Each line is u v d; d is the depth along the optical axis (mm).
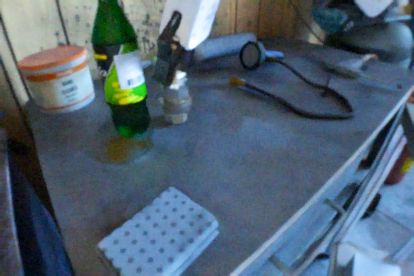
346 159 320
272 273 548
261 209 256
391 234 1120
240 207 259
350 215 863
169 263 186
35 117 439
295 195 271
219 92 511
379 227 1163
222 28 820
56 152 346
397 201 1295
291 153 334
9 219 243
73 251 216
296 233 326
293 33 1114
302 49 803
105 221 246
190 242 201
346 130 381
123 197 273
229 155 333
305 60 696
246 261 223
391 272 736
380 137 801
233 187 283
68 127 404
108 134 383
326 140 358
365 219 1212
